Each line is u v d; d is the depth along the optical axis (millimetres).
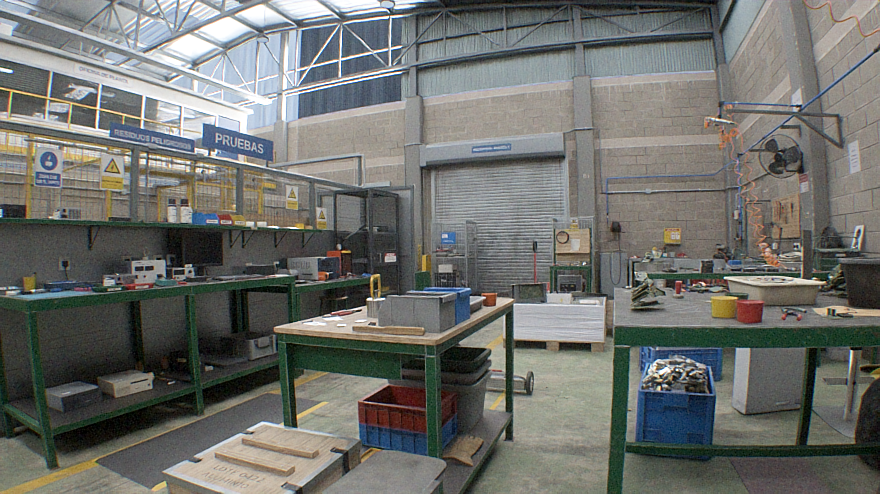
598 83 9397
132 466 1968
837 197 4081
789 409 2555
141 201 7564
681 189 8890
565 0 9532
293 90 11959
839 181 4007
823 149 4305
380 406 2037
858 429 1773
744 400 2594
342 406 3116
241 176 4135
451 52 10539
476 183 10360
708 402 2057
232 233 4033
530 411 2979
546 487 1963
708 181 8693
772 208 6166
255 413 2885
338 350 1635
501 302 2383
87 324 2677
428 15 10709
